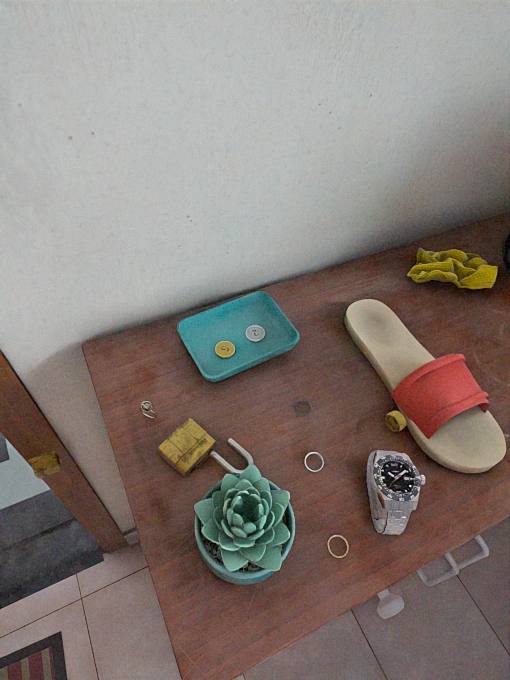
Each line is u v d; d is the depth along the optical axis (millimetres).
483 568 1240
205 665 367
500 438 482
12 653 1070
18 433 642
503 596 1201
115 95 370
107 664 1068
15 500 1281
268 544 356
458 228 728
